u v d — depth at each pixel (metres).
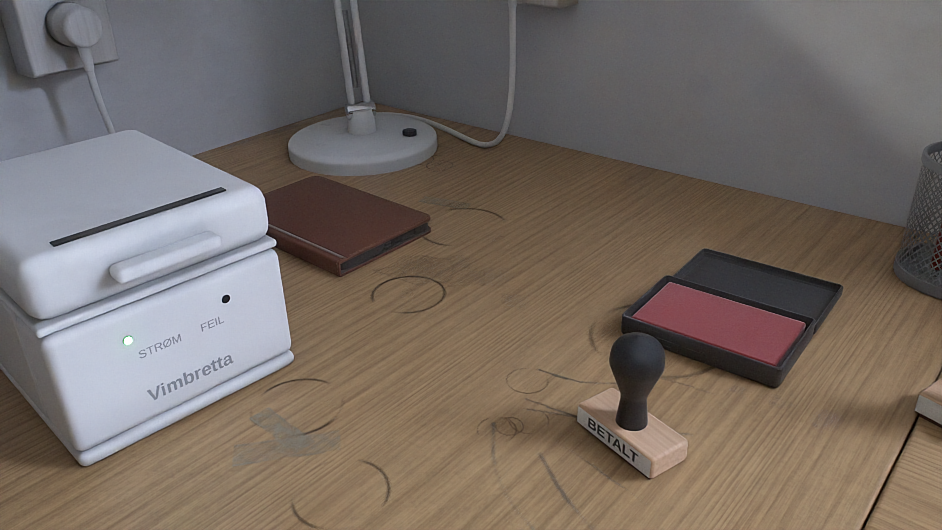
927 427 0.452
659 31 0.767
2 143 0.742
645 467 0.416
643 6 0.768
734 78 0.737
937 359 0.511
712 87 0.754
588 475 0.425
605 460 0.435
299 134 0.898
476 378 0.506
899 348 0.523
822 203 0.727
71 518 0.407
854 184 0.702
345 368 0.519
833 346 0.527
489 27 0.899
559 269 0.633
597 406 0.451
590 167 0.832
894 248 0.650
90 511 0.411
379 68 1.041
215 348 0.471
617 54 0.806
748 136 0.749
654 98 0.798
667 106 0.792
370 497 0.415
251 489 0.423
